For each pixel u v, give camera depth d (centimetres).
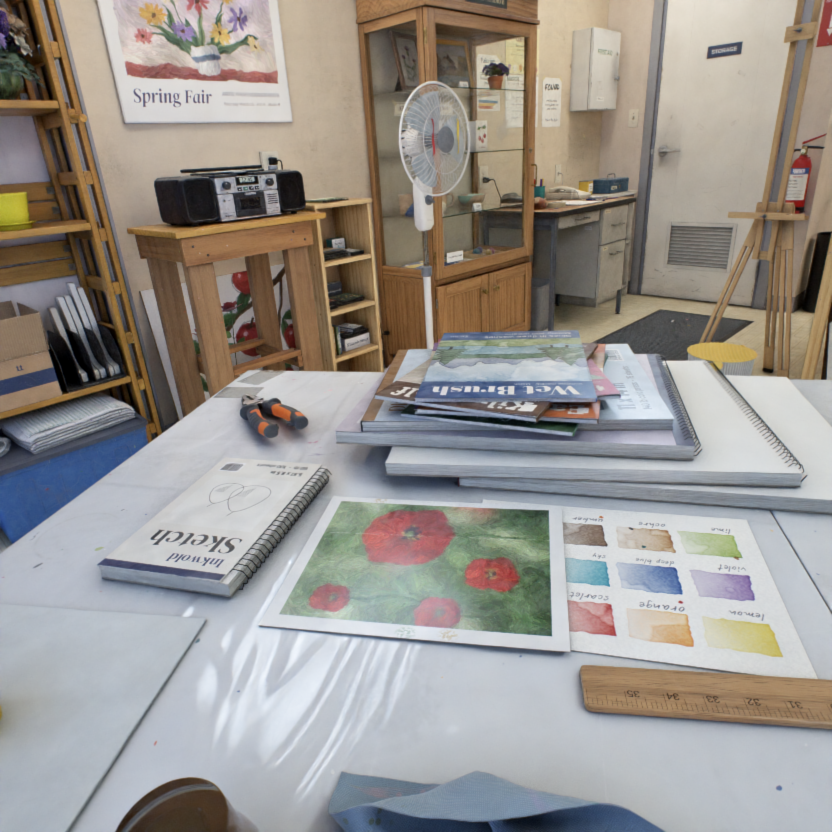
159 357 234.1
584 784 35.5
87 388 201.6
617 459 64.9
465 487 67.7
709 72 373.9
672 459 64.2
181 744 39.5
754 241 256.9
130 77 206.4
